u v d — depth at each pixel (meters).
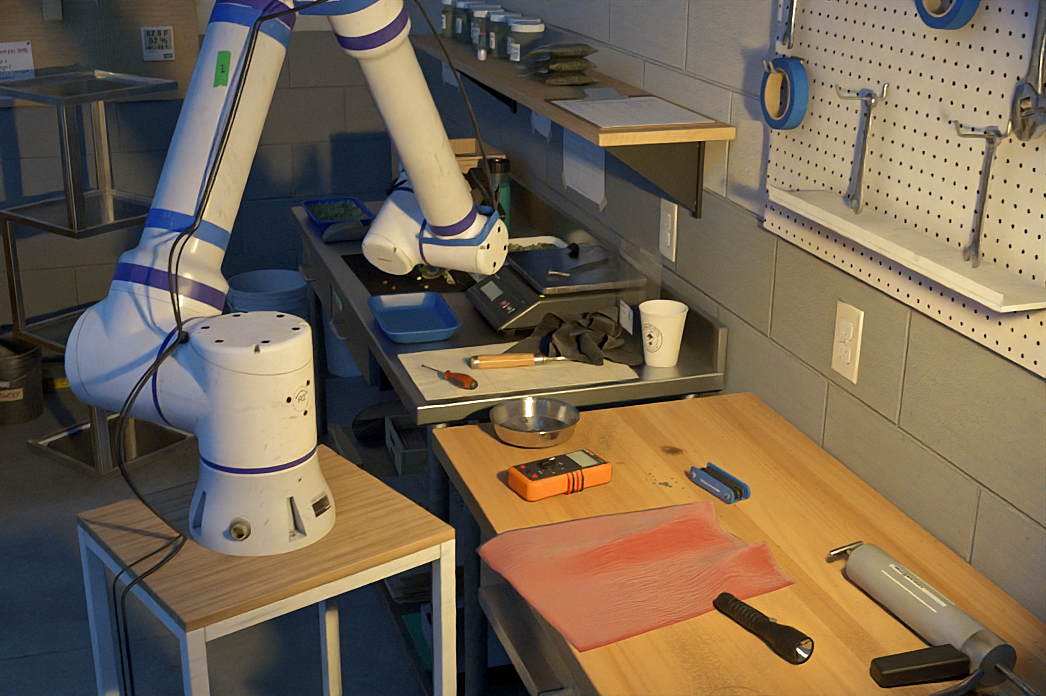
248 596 1.659
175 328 1.780
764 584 1.760
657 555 1.826
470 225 2.244
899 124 1.846
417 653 2.792
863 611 1.704
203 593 1.664
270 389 1.707
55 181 4.697
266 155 4.902
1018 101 1.563
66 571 3.557
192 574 1.708
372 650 3.222
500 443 2.188
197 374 1.723
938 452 1.876
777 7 2.191
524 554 1.823
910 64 1.807
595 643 1.626
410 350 2.599
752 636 1.646
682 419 2.291
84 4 4.517
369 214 3.492
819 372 2.177
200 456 1.778
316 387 3.801
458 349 2.604
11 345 4.583
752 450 2.172
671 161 2.503
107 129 4.233
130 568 1.722
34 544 3.695
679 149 2.500
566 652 1.637
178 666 3.144
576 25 3.101
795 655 1.593
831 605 1.717
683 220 2.633
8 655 3.174
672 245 2.686
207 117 1.857
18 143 4.616
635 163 2.481
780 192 1.990
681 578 1.774
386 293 2.933
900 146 1.849
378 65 1.970
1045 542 1.669
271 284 4.950
